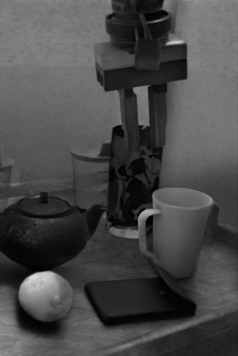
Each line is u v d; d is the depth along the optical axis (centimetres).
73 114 107.8
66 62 103.8
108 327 60.6
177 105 118.4
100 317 62.4
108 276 71.6
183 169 119.1
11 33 96.0
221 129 109.5
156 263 73.2
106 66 50.6
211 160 112.5
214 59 108.9
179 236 70.1
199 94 113.1
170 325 57.9
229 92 106.9
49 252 66.6
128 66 51.2
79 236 68.9
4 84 97.8
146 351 55.6
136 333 60.0
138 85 52.3
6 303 63.6
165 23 49.7
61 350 56.1
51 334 58.6
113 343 57.9
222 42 106.9
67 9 100.9
